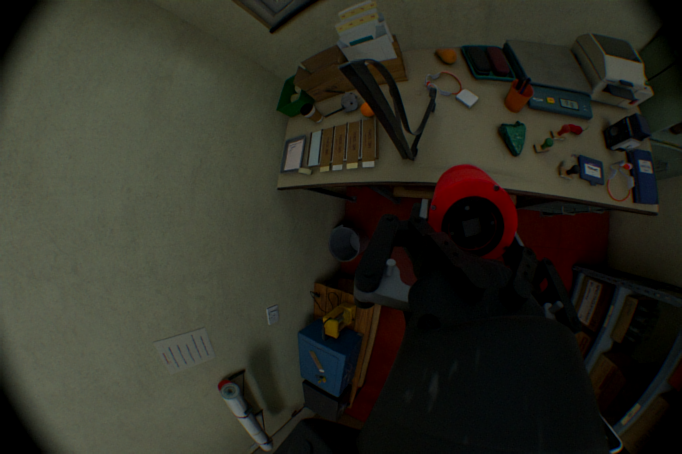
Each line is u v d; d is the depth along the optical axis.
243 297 0.681
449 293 0.056
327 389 0.797
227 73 0.427
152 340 0.243
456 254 0.068
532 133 0.250
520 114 0.262
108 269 0.159
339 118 0.620
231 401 0.310
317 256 1.224
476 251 0.102
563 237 0.530
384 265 0.072
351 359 0.828
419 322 0.050
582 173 0.145
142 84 0.157
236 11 0.203
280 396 0.805
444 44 0.350
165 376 0.228
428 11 0.221
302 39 0.425
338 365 0.751
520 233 0.772
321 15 0.302
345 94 0.553
